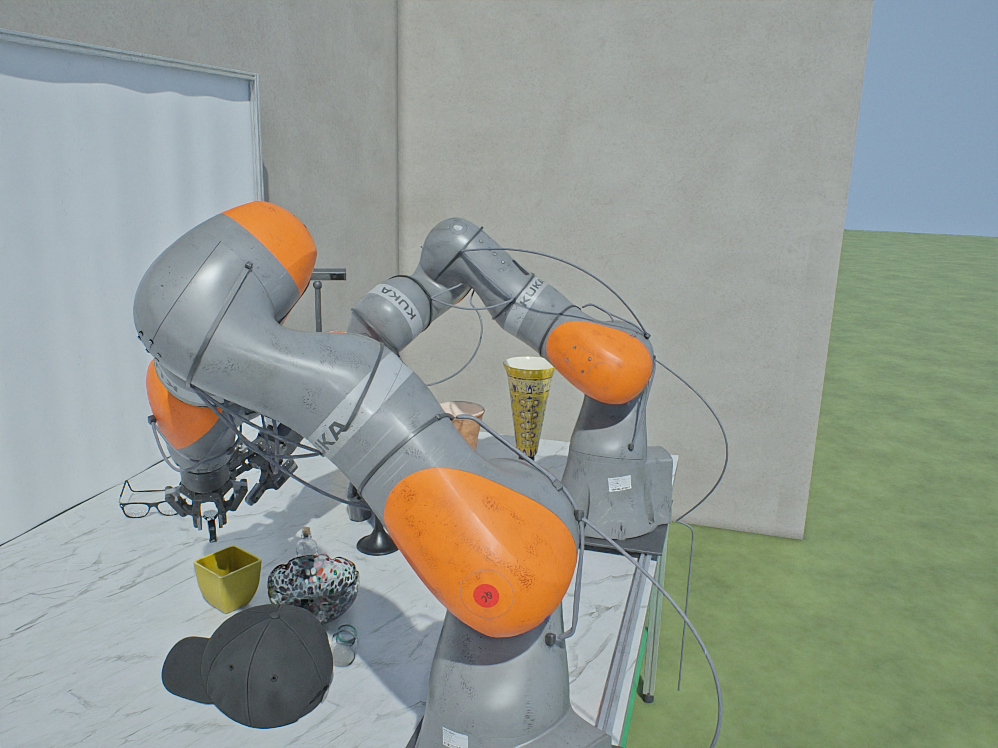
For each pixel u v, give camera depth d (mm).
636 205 3422
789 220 3269
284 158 2762
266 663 1159
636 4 3238
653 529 1779
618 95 3338
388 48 3457
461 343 3790
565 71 3374
